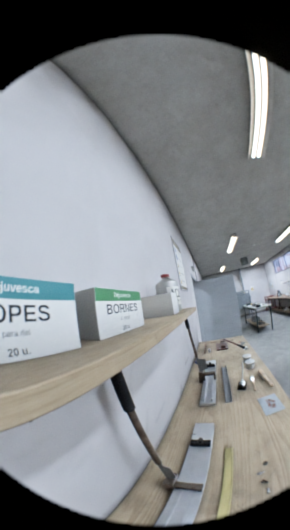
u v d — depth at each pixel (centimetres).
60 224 27.1
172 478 15.1
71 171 30.2
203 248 365.2
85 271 33.3
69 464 8.2
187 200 171.4
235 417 43.9
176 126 69.7
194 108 52.1
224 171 119.7
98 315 16.6
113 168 55.9
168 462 25.5
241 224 247.2
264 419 33.5
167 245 128.0
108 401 27.3
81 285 31.2
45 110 13.6
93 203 39.8
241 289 756.1
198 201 174.9
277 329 340.4
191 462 23.1
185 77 25.9
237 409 49.3
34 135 14.8
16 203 15.9
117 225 52.4
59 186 26.4
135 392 38.5
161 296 43.2
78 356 9.4
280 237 308.9
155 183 135.8
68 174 29.2
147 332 18.5
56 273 25.0
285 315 446.5
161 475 18.7
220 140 80.6
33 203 19.8
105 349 11.5
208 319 330.2
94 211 39.9
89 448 14.9
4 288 6.8
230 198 168.3
